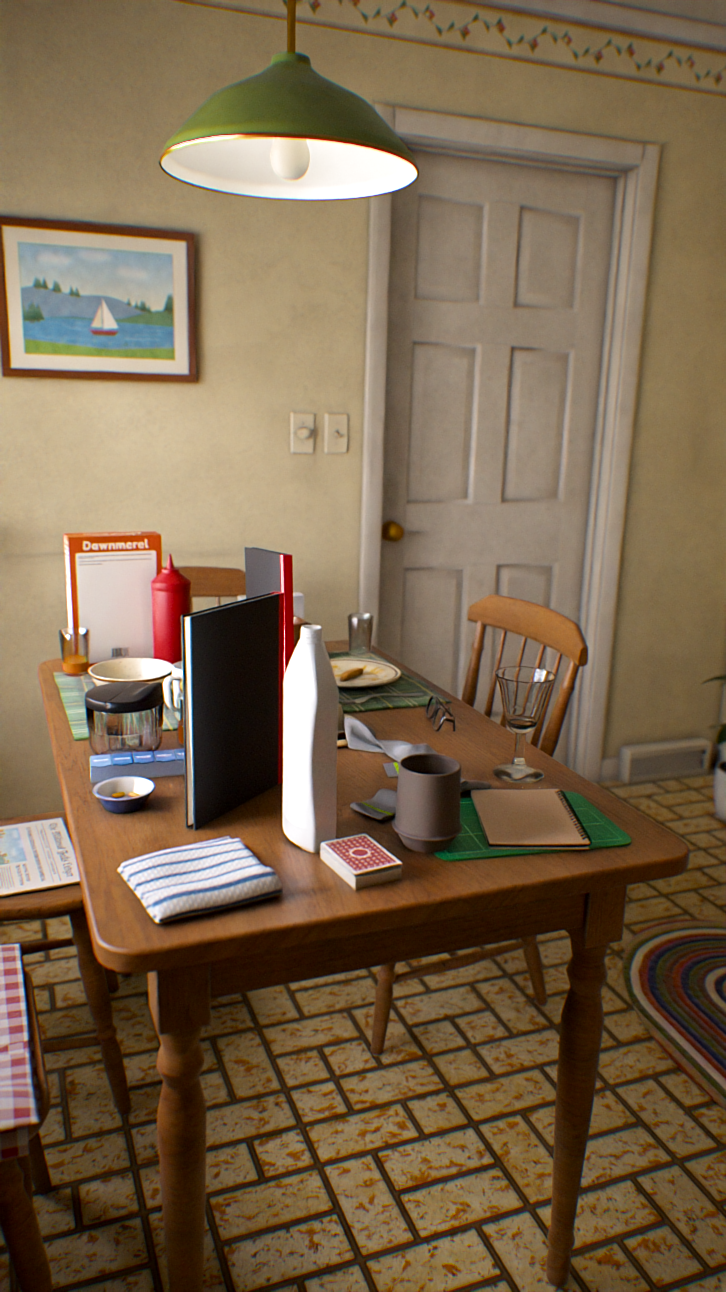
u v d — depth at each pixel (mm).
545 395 3106
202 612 1216
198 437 2655
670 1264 1497
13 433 2484
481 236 2908
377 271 2707
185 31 2399
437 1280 1459
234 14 2430
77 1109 1792
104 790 1326
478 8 2643
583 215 3002
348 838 1191
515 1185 1642
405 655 3163
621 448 3141
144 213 2468
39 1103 1145
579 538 3283
